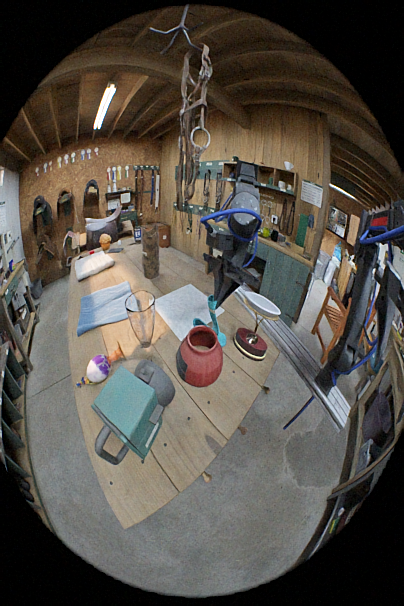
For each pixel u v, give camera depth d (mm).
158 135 2506
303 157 1108
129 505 135
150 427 221
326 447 617
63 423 678
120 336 457
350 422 653
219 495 576
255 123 1364
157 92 1122
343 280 2456
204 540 323
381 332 55
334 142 792
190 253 3334
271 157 1448
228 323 550
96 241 1203
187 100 296
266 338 500
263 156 1521
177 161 2778
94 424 240
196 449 248
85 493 371
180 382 368
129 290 651
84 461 552
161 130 2366
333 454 528
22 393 530
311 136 879
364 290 192
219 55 435
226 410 317
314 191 1177
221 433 277
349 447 464
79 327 430
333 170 1501
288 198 1494
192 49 168
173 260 952
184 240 3370
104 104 841
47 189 1463
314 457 606
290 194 1385
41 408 639
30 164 802
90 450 192
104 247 1069
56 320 1496
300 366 370
